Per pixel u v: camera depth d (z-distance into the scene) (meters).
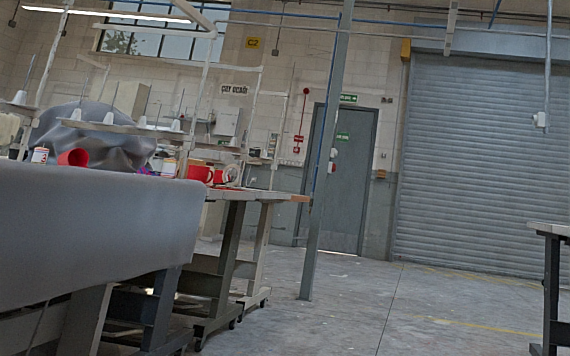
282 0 7.581
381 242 6.525
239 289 3.624
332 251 6.568
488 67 7.013
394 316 3.403
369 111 7.057
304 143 6.990
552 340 2.328
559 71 6.903
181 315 2.770
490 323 3.570
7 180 0.879
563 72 6.892
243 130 7.124
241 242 6.424
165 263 1.468
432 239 6.404
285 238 6.659
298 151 6.920
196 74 7.437
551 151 6.593
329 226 6.660
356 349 2.563
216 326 2.350
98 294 1.611
